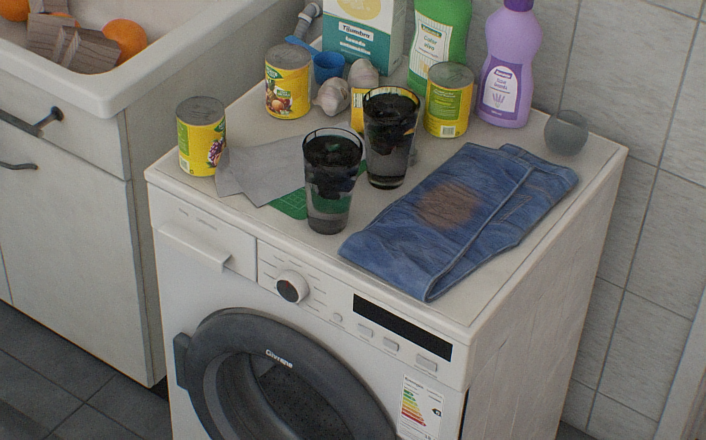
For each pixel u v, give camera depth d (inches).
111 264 89.90
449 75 75.64
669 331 90.25
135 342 94.48
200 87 85.68
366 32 80.59
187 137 71.59
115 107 78.04
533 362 79.89
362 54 81.91
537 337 77.88
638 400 96.30
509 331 71.13
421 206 70.97
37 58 80.01
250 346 74.93
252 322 74.91
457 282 67.40
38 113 84.15
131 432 100.41
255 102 79.34
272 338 73.76
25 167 88.05
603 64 80.36
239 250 72.69
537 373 82.31
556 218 71.94
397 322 67.52
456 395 68.52
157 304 93.10
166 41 82.14
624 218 86.69
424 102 80.12
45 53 95.67
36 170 88.64
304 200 72.03
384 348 69.68
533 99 85.46
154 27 98.72
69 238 91.40
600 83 81.36
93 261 91.22
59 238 92.30
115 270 90.05
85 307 96.07
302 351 72.99
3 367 105.01
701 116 78.16
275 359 74.14
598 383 97.99
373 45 80.95
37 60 79.83
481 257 68.65
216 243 73.71
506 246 69.37
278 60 76.06
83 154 83.72
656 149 81.69
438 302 66.30
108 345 97.40
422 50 78.21
